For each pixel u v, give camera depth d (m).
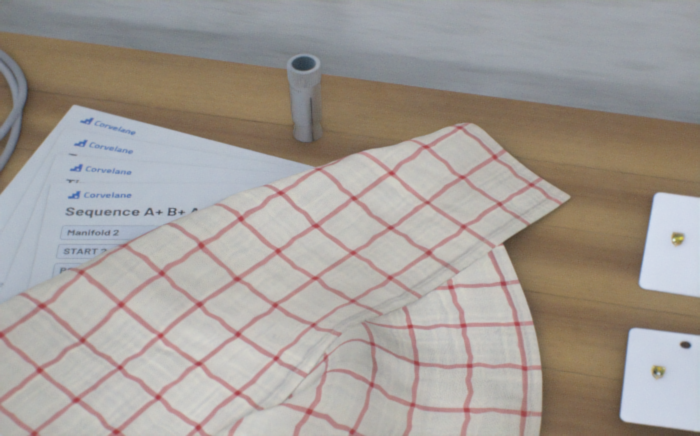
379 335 0.719
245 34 0.929
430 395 0.708
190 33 0.939
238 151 0.827
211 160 0.821
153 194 0.801
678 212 0.773
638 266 0.767
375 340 0.713
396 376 0.706
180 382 0.714
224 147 0.829
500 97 0.854
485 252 0.766
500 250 0.768
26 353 0.722
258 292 0.751
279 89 0.862
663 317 0.745
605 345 0.734
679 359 0.715
